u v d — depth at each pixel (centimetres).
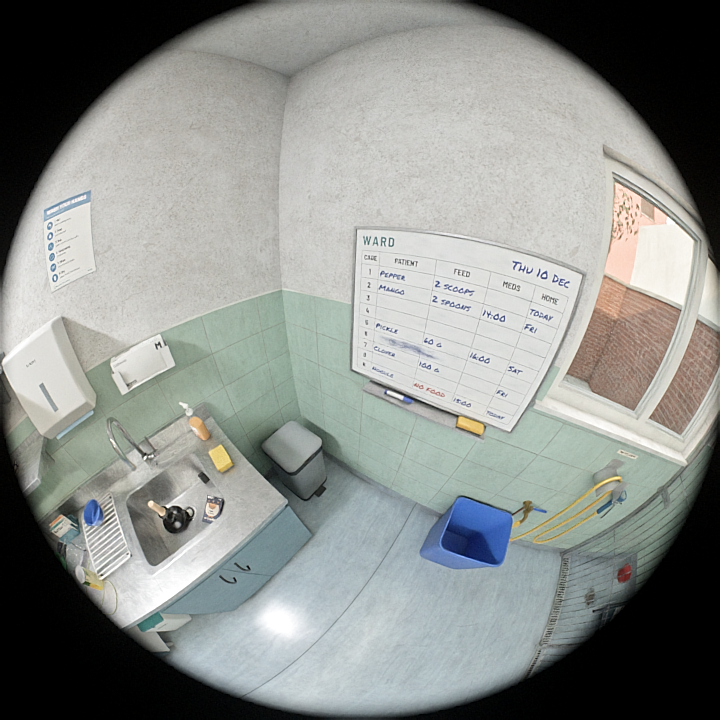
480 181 40.5
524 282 45.7
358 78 34.1
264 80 34.4
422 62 21.7
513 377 58.0
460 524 99.0
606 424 40.1
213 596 31.5
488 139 31.9
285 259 96.1
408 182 51.8
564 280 37.9
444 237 53.6
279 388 128.9
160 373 61.1
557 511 60.4
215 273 71.8
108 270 32.1
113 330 39.6
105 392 38.8
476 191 42.7
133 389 50.5
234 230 71.1
